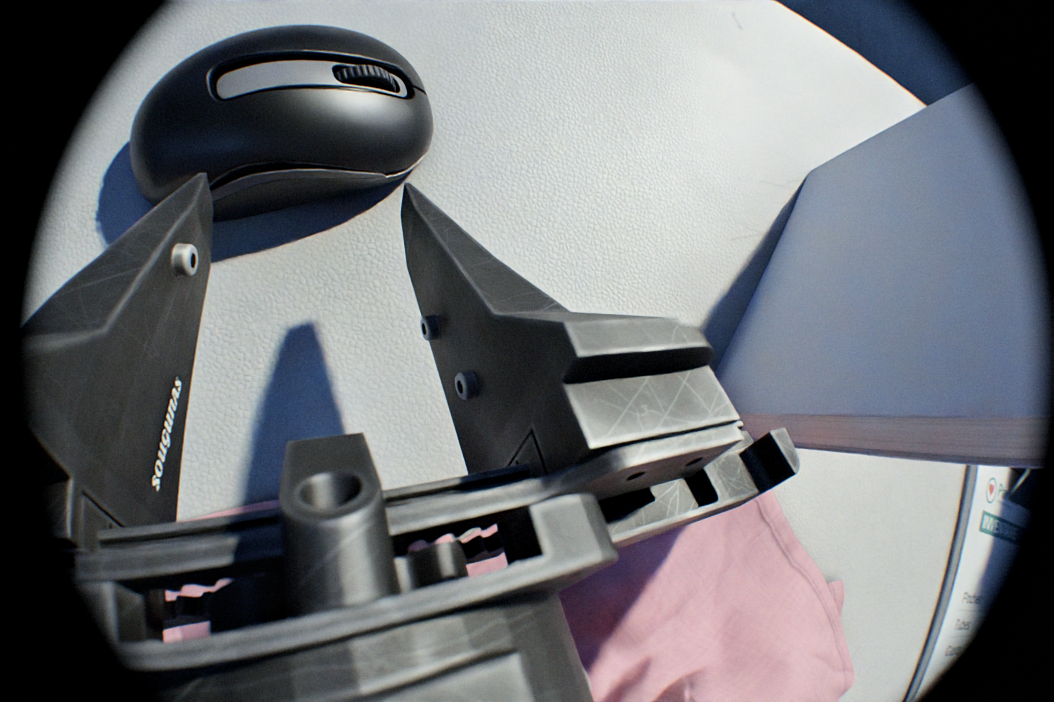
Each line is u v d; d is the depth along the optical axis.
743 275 0.186
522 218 0.160
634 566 0.159
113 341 0.057
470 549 0.079
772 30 0.208
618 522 0.079
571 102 0.170
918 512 0.207
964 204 0.108
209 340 0.129
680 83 0.187
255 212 0.132
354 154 0.125
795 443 0.149
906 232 0.125
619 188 0.173
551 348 0.066
